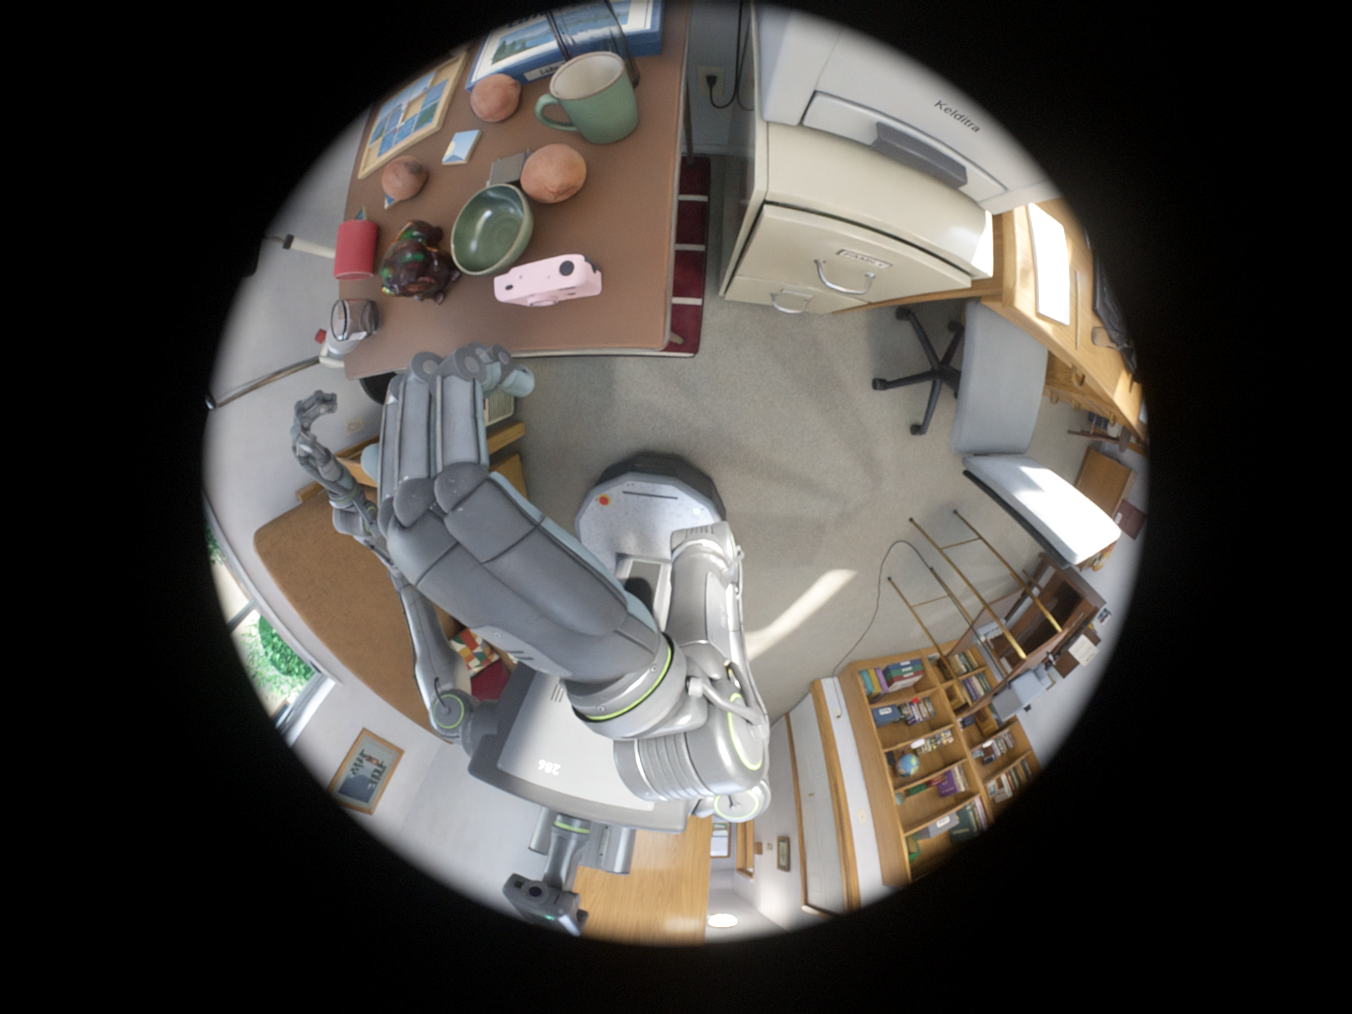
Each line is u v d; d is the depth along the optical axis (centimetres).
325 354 43.6
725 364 96.5
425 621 44.3
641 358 98.1
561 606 8.0
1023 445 50.1
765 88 12.2
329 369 62.1
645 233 25.5
